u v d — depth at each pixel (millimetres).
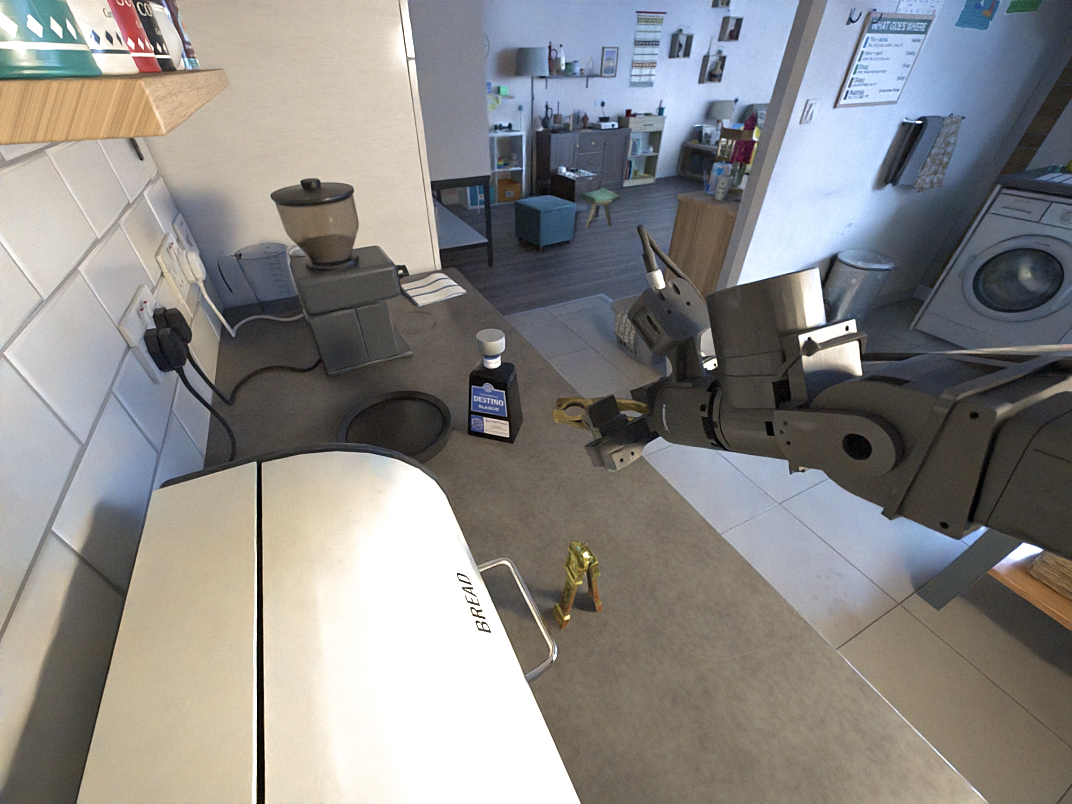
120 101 225
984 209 2346
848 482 215
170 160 895
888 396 188
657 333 314
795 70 1725
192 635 285
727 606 482
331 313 769
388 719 260
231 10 817
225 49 841
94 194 570
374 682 275
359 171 1054
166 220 839
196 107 368
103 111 225
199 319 853
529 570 518
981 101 2293
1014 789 1042
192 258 811
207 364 816
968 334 2571
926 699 1189
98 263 524
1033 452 153
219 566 324
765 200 1996
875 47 1767
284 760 236
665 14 5316
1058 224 2144
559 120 5326
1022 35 2143
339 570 333
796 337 229
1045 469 152
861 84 1845
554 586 502
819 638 454
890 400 188
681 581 505
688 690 418
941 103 2160
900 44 1816
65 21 239
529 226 4021
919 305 3091
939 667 1251
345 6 882
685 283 325
